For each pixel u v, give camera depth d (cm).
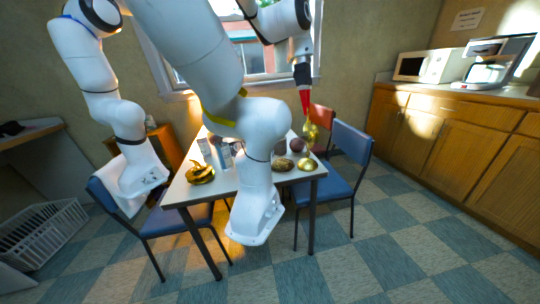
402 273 100.8
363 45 166.7
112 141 129.1
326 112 140.4
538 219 93.9
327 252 115.5
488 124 106.1
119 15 55.5
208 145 96.6
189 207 99.9
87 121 148.6
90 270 118.6
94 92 58.9
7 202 144.1
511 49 102.0
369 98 197.1
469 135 116.7
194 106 161.2
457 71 140.9
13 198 148.1
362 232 126.2
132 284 108.3
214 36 23.9
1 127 113.2
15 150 145.5
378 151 201.1
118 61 133.3
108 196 75.4
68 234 148.2
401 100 160.8
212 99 30.8
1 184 142.6
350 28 156.8
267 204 50.4
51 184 165.7
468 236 116.8
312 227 99.1
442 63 136.7
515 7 122.6
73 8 51.1
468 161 119.8
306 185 108.3
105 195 74.1
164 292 102.7
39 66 125.1
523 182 96.9
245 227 47.5
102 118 61.8
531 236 97.2
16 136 117.7
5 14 109.9
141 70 139.1
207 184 74.5
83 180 170.4
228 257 109.1
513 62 107.1
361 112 204.2
